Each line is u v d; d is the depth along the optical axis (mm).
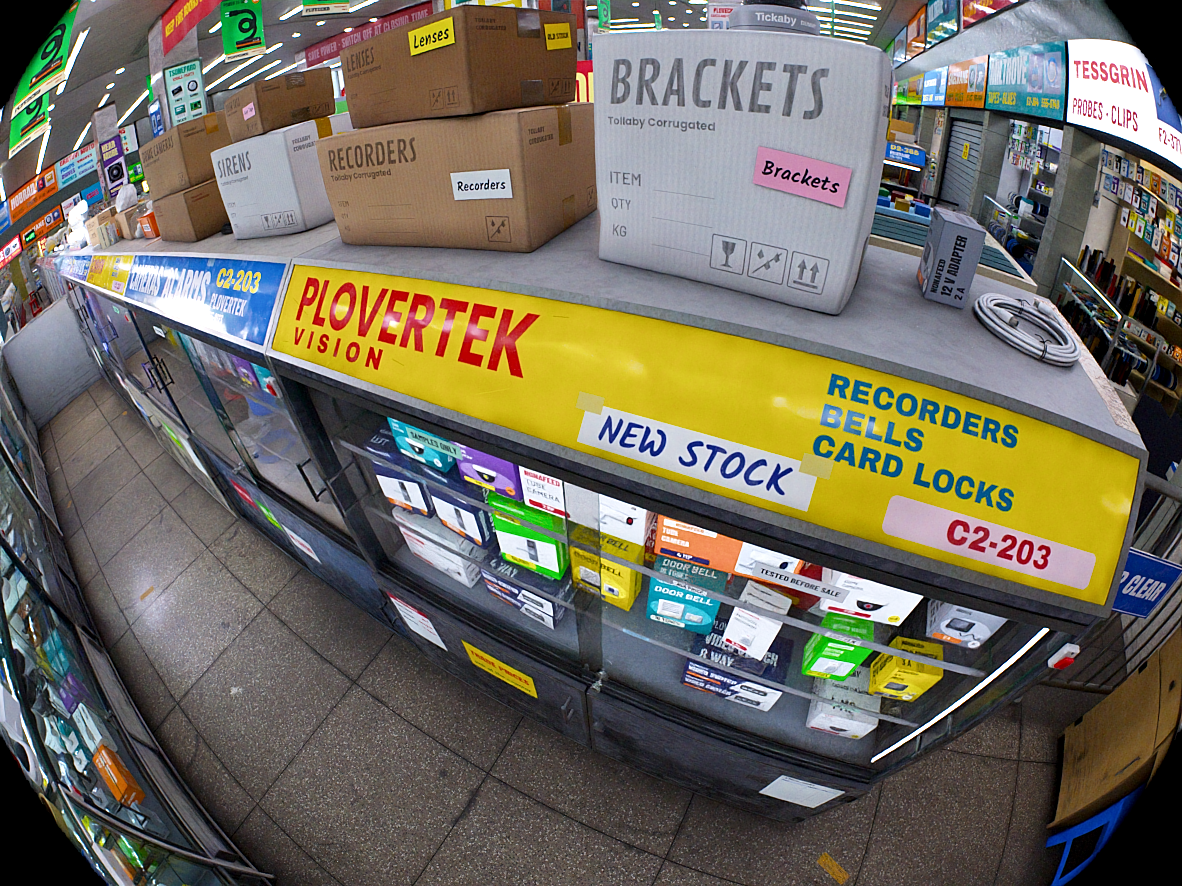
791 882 921
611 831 1110
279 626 1627
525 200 615
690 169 486
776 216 462
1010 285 610
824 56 340
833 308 481
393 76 575
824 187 414
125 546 1867
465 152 596
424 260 668
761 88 393
